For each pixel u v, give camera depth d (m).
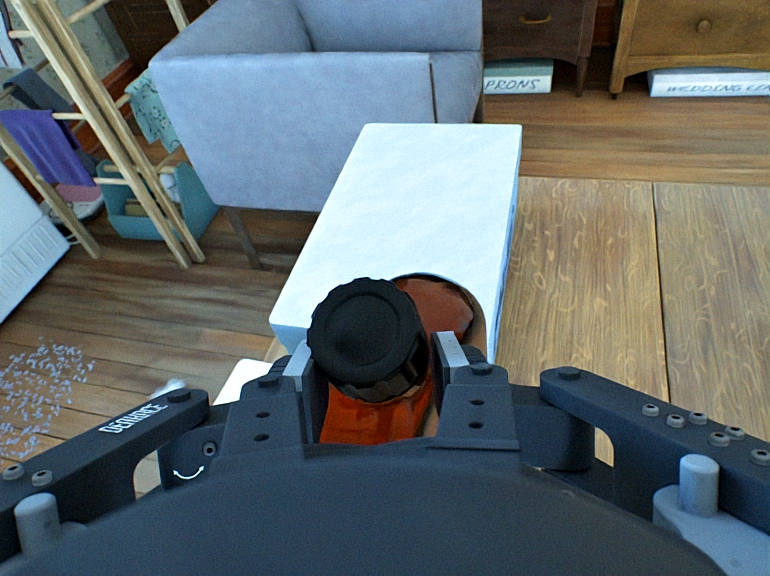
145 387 1.497
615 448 0.096
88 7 1.301
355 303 0.144
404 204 0.527
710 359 0.492
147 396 1.475
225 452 0.078
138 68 2.515
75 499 0.085
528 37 2.046
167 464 0.110
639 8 1.846
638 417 0.093
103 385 1.523
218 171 1.417
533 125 2.091
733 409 0.457
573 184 0.685
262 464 0.069
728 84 2.008
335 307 0.145
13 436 1.448
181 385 1.483
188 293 1.729
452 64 1.549
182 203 1.808
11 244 1.726
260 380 0.118
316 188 1.372
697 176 1.758
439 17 1.548
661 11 1.836
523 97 2.241
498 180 0.531
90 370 1.568
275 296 1.664
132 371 1.542
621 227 0.621
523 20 1.982
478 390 0.097
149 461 1.338
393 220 0.513
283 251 1.801
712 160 1.801
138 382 1.512
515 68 2.188
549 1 1.931
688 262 0.572
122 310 1.719
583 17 1.938
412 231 0.499
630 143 1.927
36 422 1.469
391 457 0.086
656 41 1.911
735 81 1.995
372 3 1.528
